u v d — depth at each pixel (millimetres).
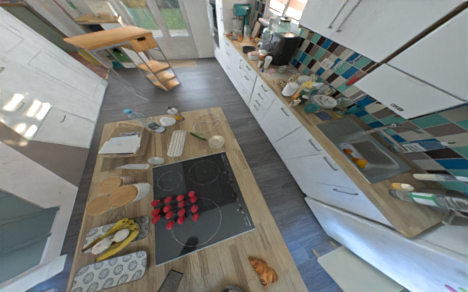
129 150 583
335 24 658
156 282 411
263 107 1459
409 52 460
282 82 1148
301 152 1070
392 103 551
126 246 456
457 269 429
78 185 1286
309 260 1072
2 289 722
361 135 834
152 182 586
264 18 1525
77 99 1612
